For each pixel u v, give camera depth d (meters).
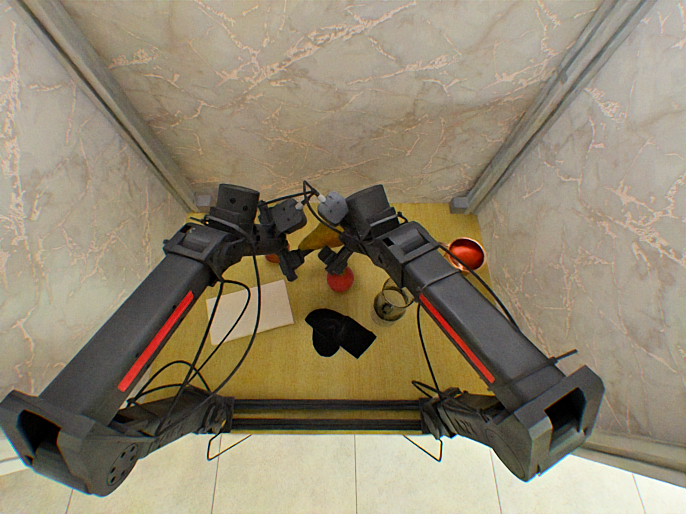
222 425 0.626
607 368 0.461
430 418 0.546
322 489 1.283
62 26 0.434
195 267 0.377
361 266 0.818
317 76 0.532
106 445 0.278
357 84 0.546
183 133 0.655
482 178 0.773
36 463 0.288
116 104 0.542
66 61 0.470
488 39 0.474
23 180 0.419
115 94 0.550
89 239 0.533
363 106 0.589
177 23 0.455
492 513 1.254
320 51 0.492
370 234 0.466
